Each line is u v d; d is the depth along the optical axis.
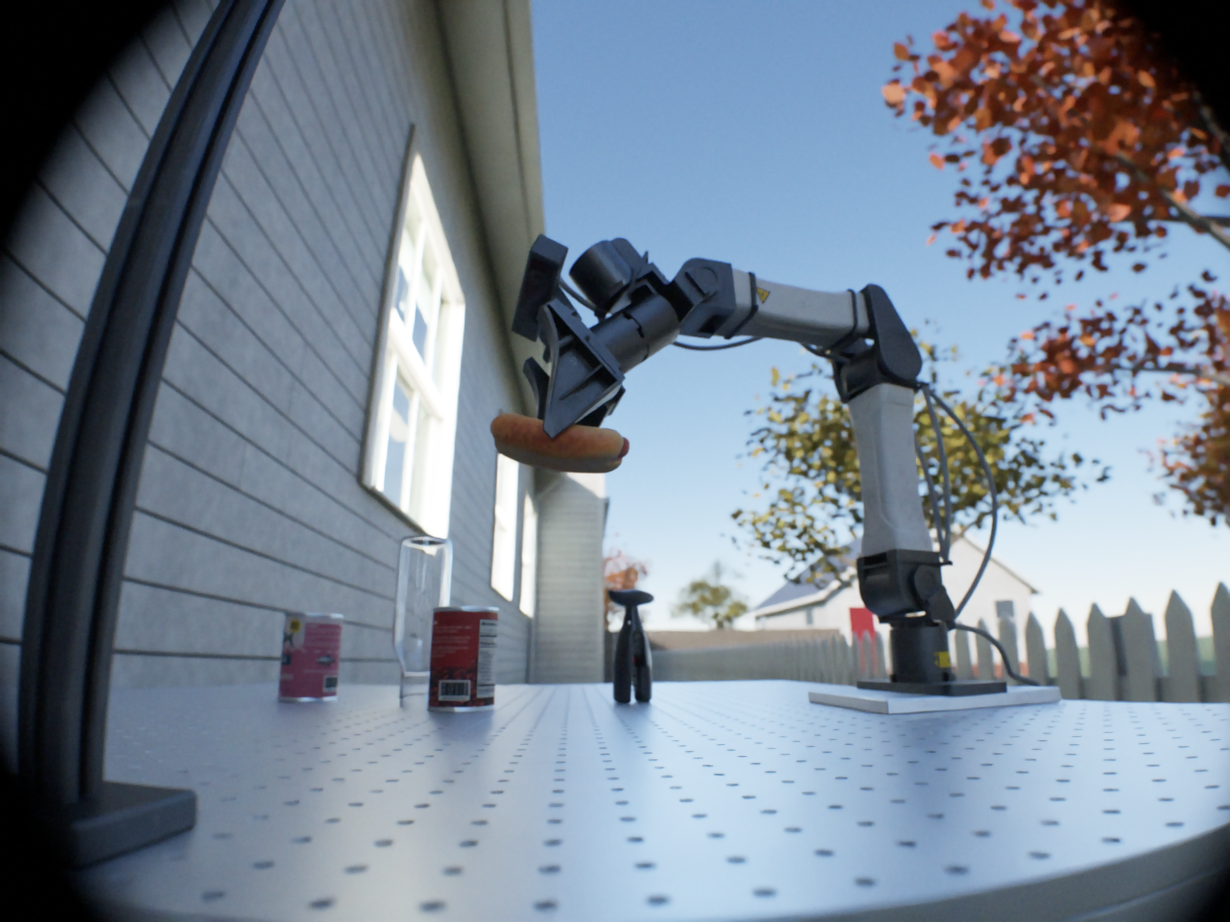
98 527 0.156
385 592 2.206
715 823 0.197
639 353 0.593
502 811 0.214
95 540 0.155
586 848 0.171
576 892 0.137
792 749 0.355
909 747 0.343
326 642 0.744
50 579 0.149
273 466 1.365
